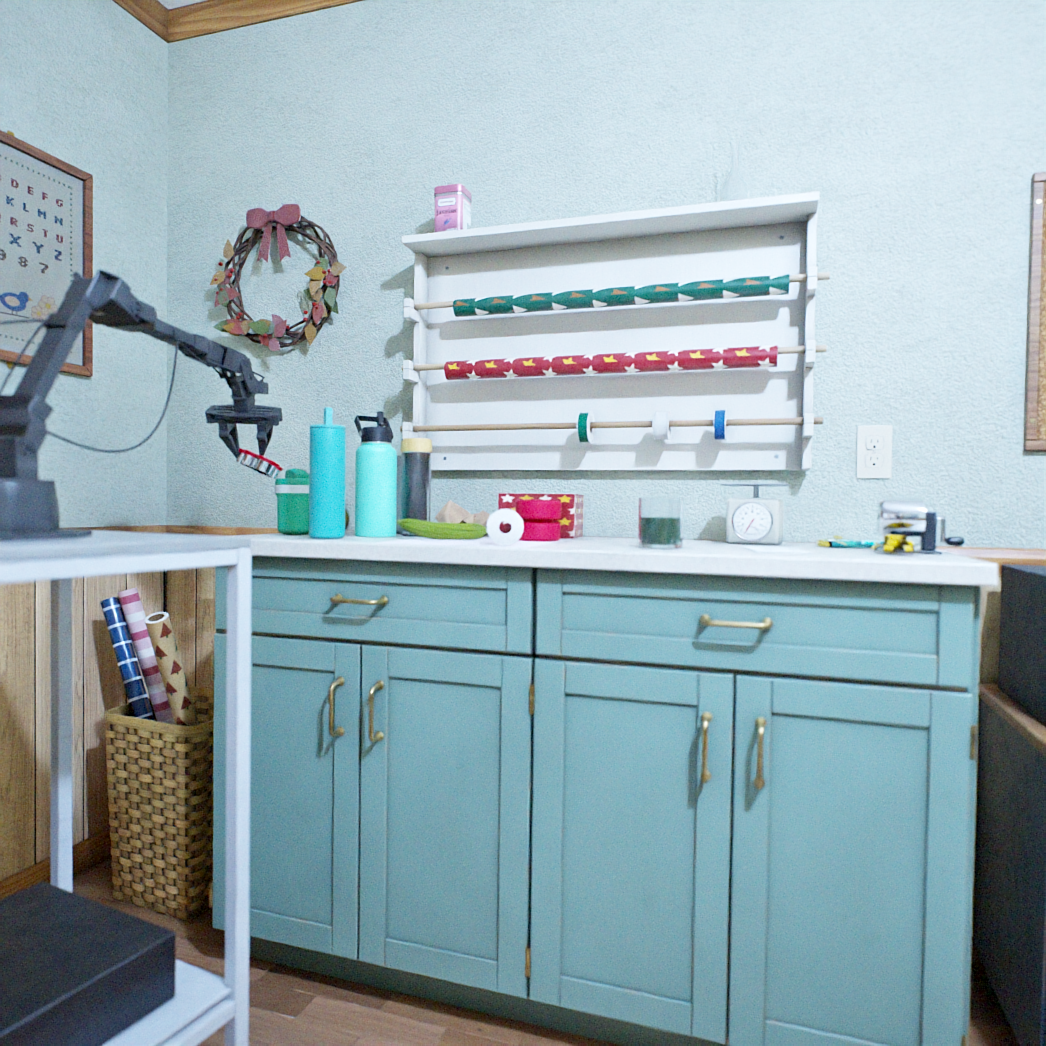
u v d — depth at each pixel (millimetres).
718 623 1184
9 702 1783
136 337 2114
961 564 1088
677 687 1241
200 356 1420
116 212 2042
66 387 1908
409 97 1963
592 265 1790
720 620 1224
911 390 1612
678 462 1736
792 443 1659
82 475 1958
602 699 1287
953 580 1091
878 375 1631
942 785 1123
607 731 1285
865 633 1157
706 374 1713
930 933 1131
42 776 1868
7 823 1784
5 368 1756
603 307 1784
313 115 2053
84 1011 1015
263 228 2109
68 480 1919
